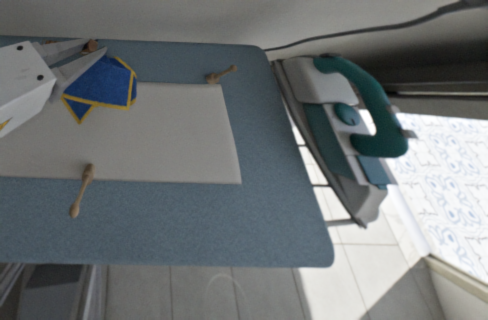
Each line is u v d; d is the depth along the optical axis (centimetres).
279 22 36.2
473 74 67.4
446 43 45.9
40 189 29.0
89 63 24.3
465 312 70.5
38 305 58.3
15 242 26.1
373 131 106.7
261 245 26.7
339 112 30.9
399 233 85.7
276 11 31.5
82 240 26.4
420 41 45.0
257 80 38.8
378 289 77.1
